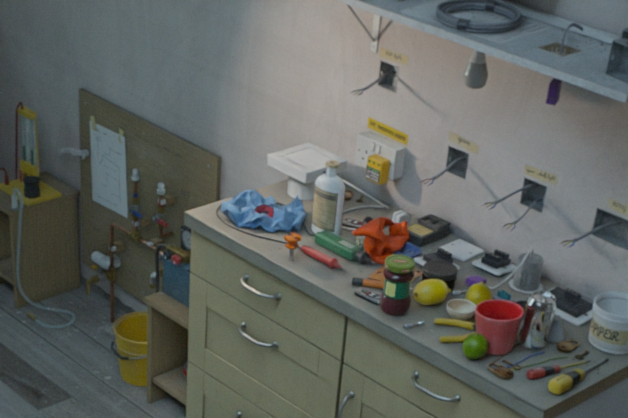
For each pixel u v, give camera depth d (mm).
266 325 3393
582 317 3058
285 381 3421
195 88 4063
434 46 3276
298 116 3747
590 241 3113
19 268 4749
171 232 4383
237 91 3915
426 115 3374
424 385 3012
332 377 3258
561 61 2748
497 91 3173
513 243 3296
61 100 4671
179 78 4108
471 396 2907
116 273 4746
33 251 4758
